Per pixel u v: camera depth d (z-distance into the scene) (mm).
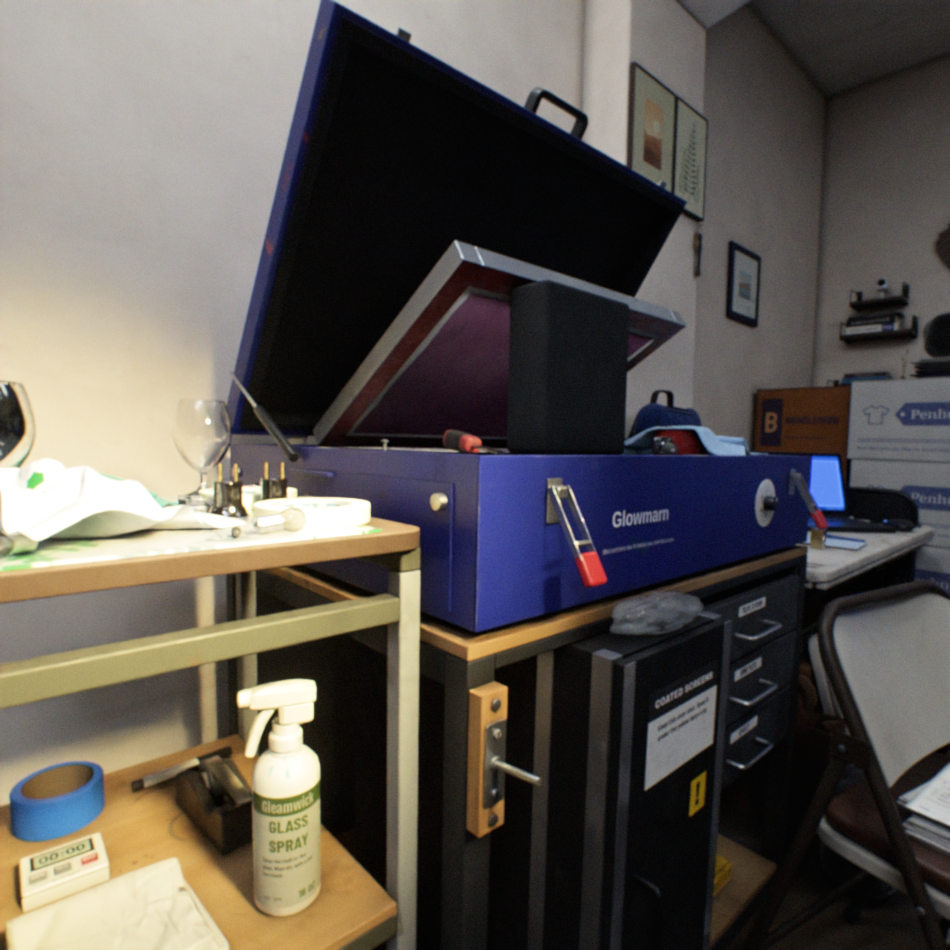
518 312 875
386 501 692
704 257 2361
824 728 1481
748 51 2506
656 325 1160
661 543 809
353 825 1423
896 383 2287
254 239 1162
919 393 2231
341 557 524
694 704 750
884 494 2218
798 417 2598
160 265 1053
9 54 884
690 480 851
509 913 783
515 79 1600
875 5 2452
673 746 721
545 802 724
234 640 478
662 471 797
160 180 1041
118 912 552
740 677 1020
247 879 640
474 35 1493
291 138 857
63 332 963
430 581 634
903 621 993
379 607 571
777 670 1139
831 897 1080
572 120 1769
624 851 661
